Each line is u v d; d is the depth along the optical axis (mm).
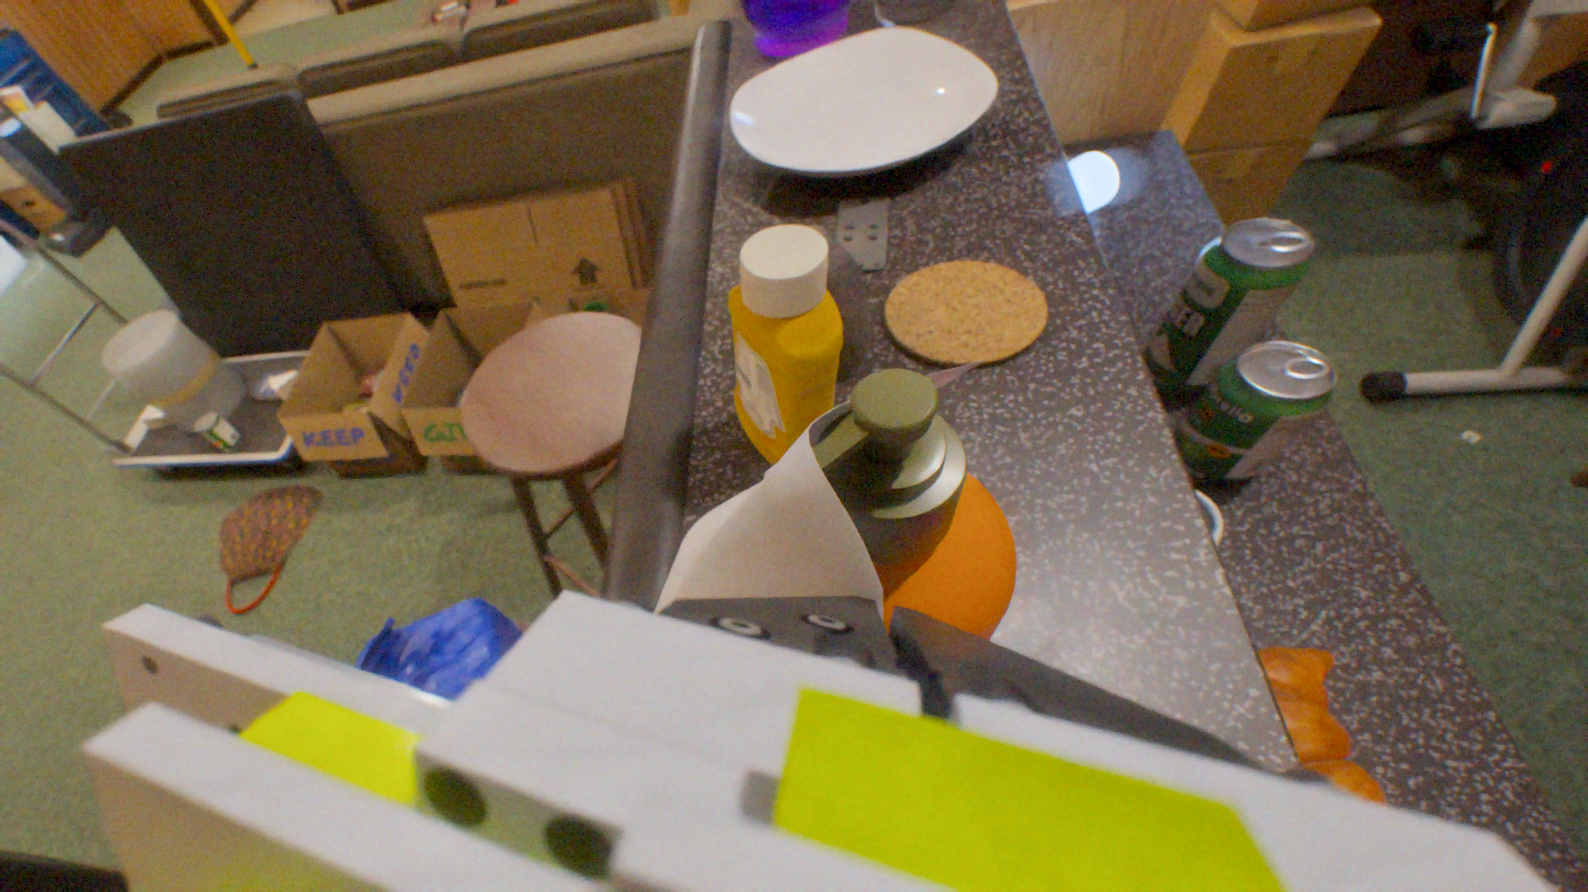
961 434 396
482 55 1712
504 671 67
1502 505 1227
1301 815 56
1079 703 79
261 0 5479
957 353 422
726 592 168
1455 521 1232
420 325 1982
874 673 70
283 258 2014
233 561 1959
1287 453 545
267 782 52
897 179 541
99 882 1423
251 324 2241
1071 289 435
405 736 69
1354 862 52
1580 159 1212
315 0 5074
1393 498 1279
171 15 4894
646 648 72
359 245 1929
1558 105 1297
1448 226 1572
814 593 144
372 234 2023
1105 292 427
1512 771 406
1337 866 51
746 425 413
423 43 1713
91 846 1574
